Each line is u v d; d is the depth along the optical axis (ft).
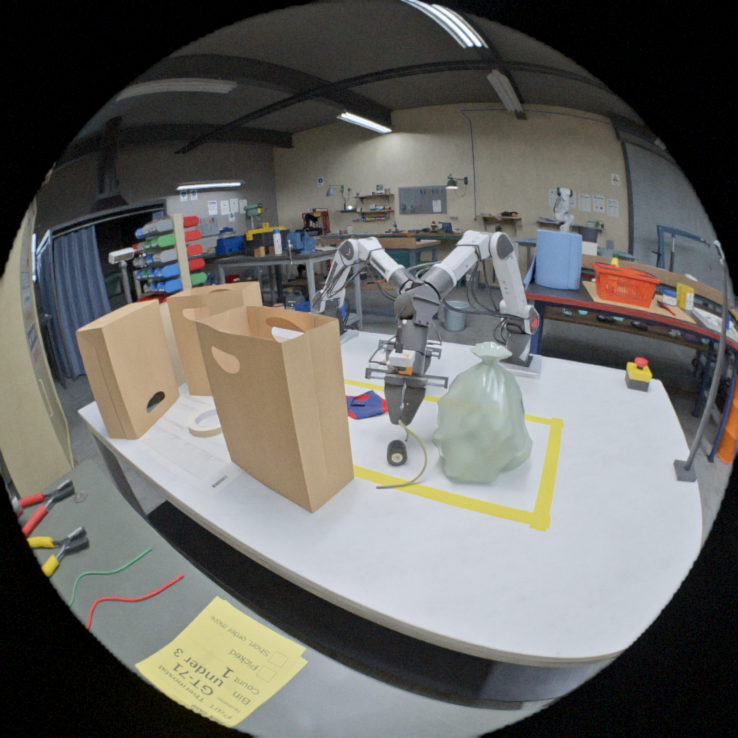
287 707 0.570
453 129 16.746
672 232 10.680
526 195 16.495
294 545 1.514
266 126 18.770
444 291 2.106
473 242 2.233
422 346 2.030
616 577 1.091
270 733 0.445
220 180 18.450
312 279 9.381
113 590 0.834
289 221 25.111
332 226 23.493
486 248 2.259
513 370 2.999
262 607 2.638
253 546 1.502
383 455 2.125
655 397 2.427
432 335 11.445
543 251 5.382
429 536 1.529
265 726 0.477
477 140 16.407
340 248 3.226
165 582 0.930
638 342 10.218
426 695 2.270
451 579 1.295
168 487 1.869
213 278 20.411
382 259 2.962
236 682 0.625
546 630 0.973
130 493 3.278
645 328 6.960
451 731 0.457
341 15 5.852
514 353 3.062
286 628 3.089
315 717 0.544
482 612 1.123
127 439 2.342
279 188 24.321
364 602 1.226
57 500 1.193
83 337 1.995
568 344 10.219
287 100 11.789
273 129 19.767
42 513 1.038
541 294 4.993
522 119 14.452
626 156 11.939
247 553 1.655
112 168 10.209
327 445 1.695
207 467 2.055
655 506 1.390
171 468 2.036
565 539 1.380
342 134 20.108
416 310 1.982
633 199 12.976
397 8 5.202
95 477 1.410
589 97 9.638
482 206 18.049
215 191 19.968
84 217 8.784
